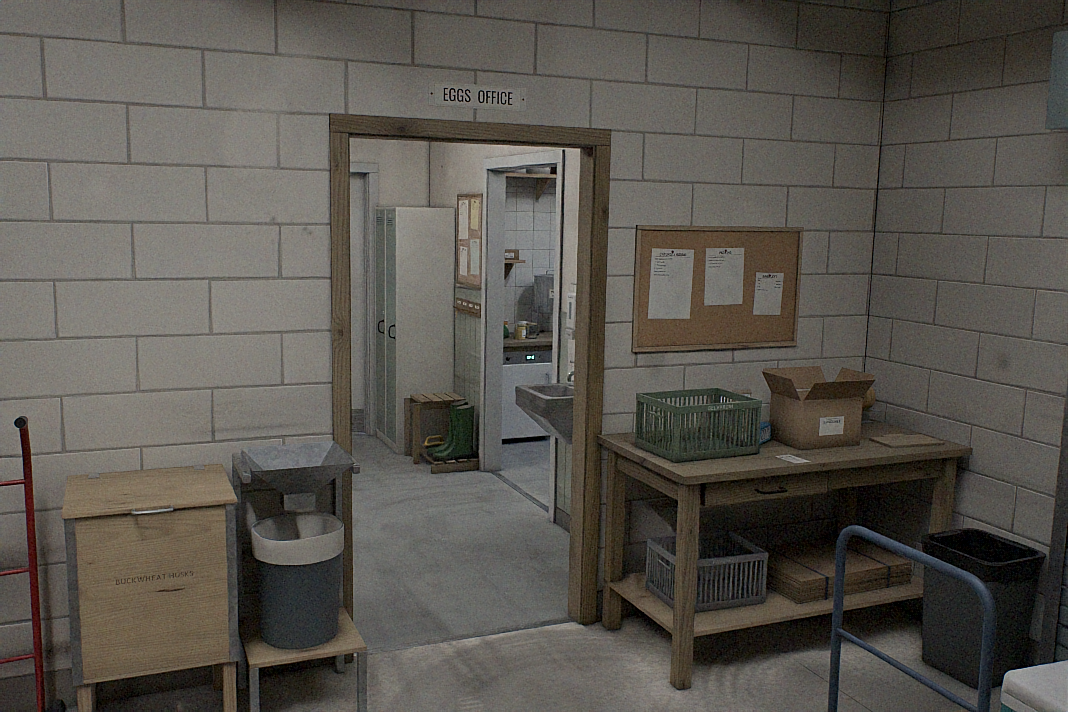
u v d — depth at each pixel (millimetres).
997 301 3979
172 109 3355
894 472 3996
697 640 4151
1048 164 3738
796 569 4124
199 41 3356
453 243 7128
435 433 7289
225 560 3168
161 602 3109
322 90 3539
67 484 3263
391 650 4000
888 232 4526
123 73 3280
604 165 3997
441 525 5599
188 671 3653
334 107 3564
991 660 2234
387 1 3581
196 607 3154
